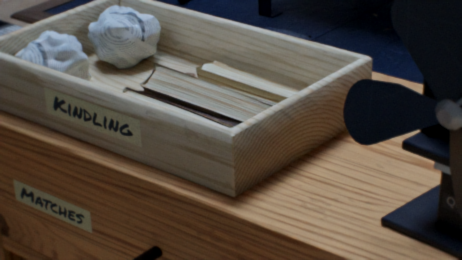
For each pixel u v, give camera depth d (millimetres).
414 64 1891
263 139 760
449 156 671
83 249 888
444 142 688
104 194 838
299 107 783
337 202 746
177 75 874
